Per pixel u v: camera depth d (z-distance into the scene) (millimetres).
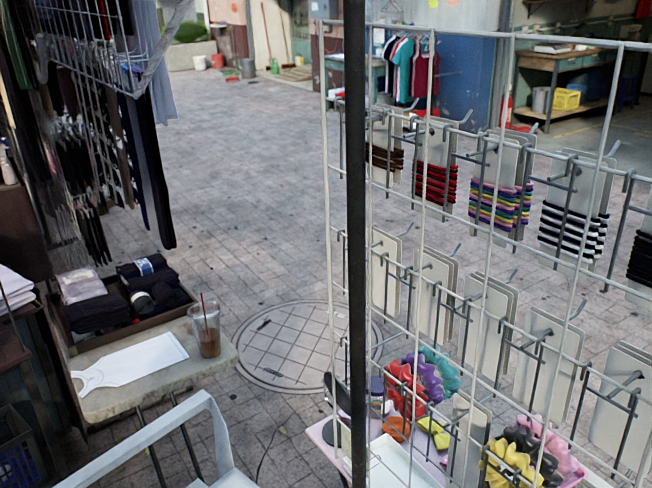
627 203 459
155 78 1926
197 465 2074
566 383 636
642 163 5341
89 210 3133
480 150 561
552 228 582
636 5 7377
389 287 871
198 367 1761
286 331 3046
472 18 5930
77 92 2133
